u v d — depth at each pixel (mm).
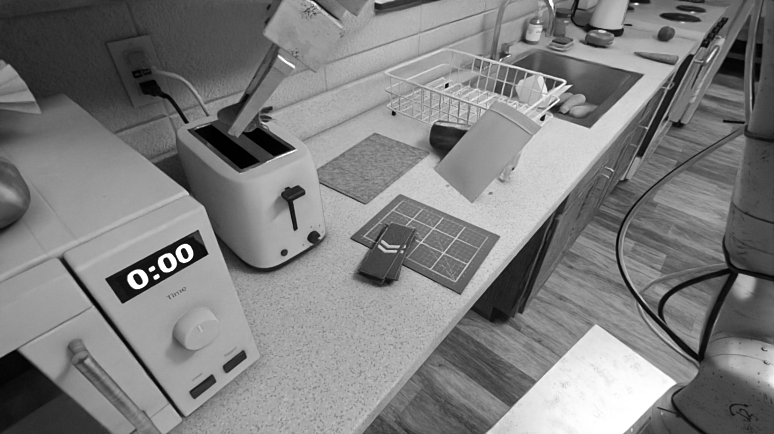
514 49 1695
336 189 873
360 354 571
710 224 2168
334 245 743
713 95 3589
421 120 1099
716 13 2165
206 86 800
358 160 968
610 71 1537
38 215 351
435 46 1345
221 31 775
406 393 1398
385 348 580
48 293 299
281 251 668
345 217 807
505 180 915
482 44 1546
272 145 685
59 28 591
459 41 1426
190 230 370
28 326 298
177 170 810
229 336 478
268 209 607
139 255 342
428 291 664
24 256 313
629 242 2038
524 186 909
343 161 962
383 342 588
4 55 558
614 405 704
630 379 742
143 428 376
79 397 358
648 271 1884
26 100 402
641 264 1919
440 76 1415
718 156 2742
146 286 359
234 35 798
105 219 349
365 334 597
